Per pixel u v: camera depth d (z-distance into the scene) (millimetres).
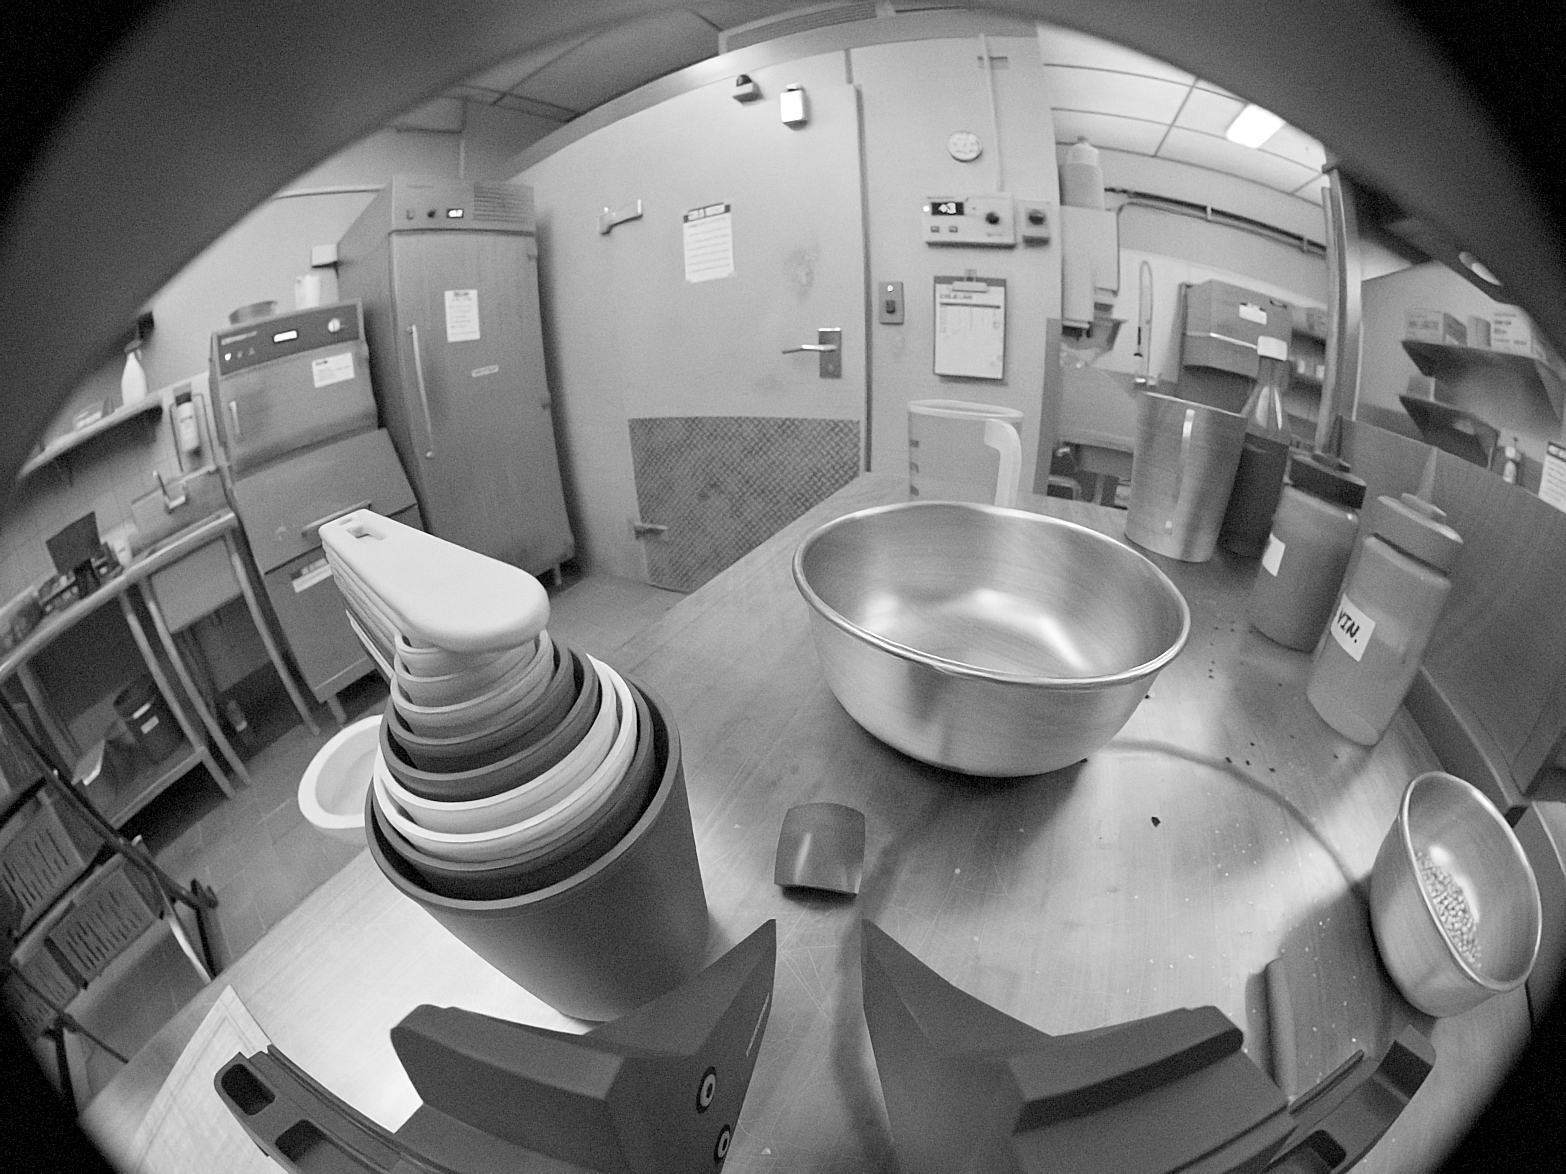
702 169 1359
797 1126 77
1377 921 58
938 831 161
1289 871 105
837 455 1670
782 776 191
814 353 1541
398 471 1518
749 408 1741
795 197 1298
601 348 1948
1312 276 1687
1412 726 133
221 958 496
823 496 1765
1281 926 88
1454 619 127
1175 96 1149
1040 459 1386
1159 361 2756
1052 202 1001
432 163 1538
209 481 1112
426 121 1360
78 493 506
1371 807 107
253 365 948
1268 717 181
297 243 1135
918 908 135
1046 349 1228
